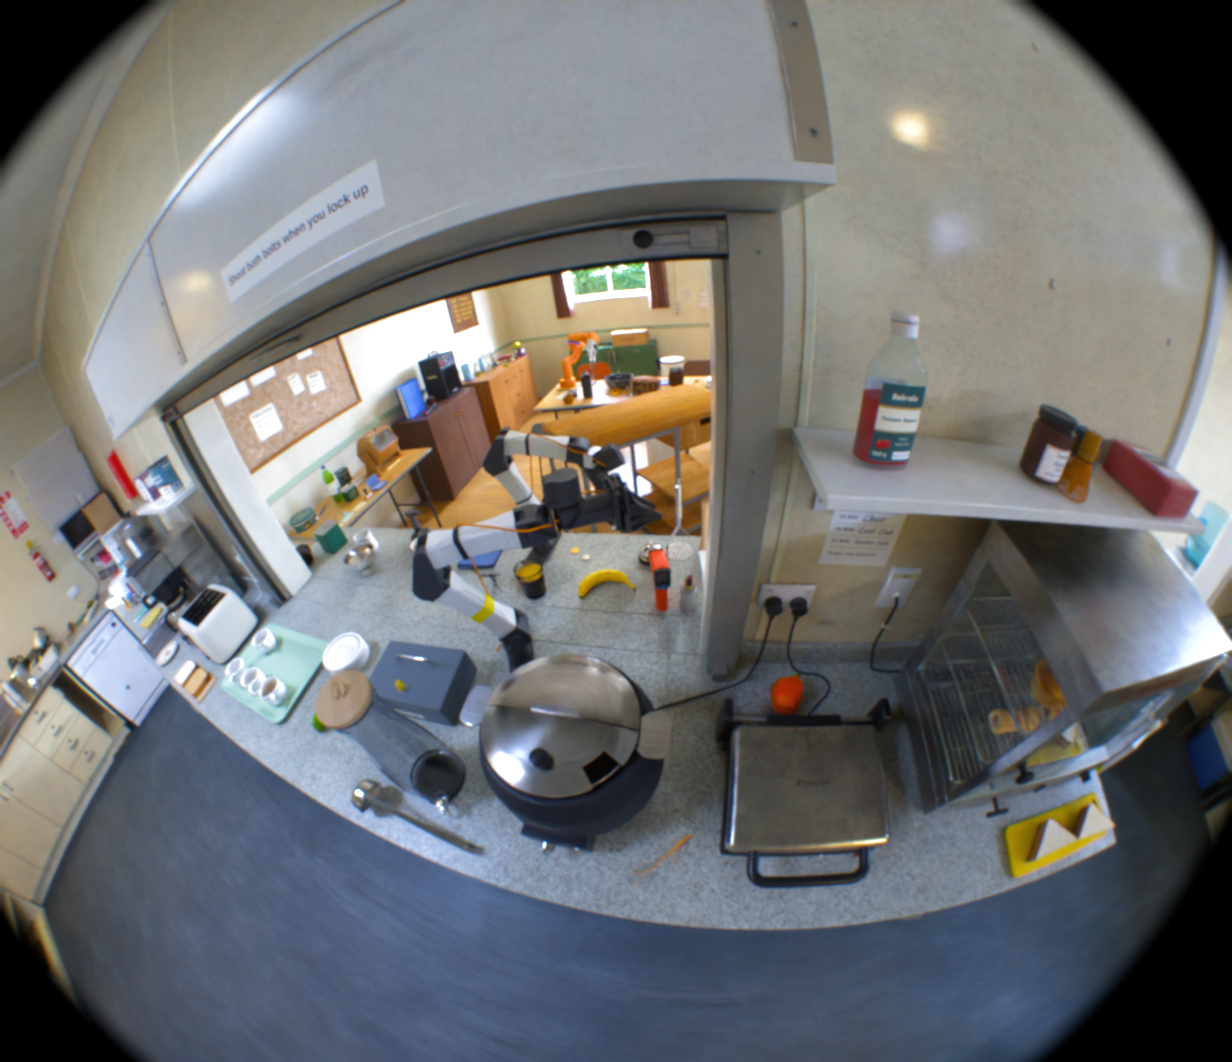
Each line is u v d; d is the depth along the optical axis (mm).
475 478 3918
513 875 556
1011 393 364
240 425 1799
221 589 1118
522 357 4788
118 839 868
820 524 616
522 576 1125
